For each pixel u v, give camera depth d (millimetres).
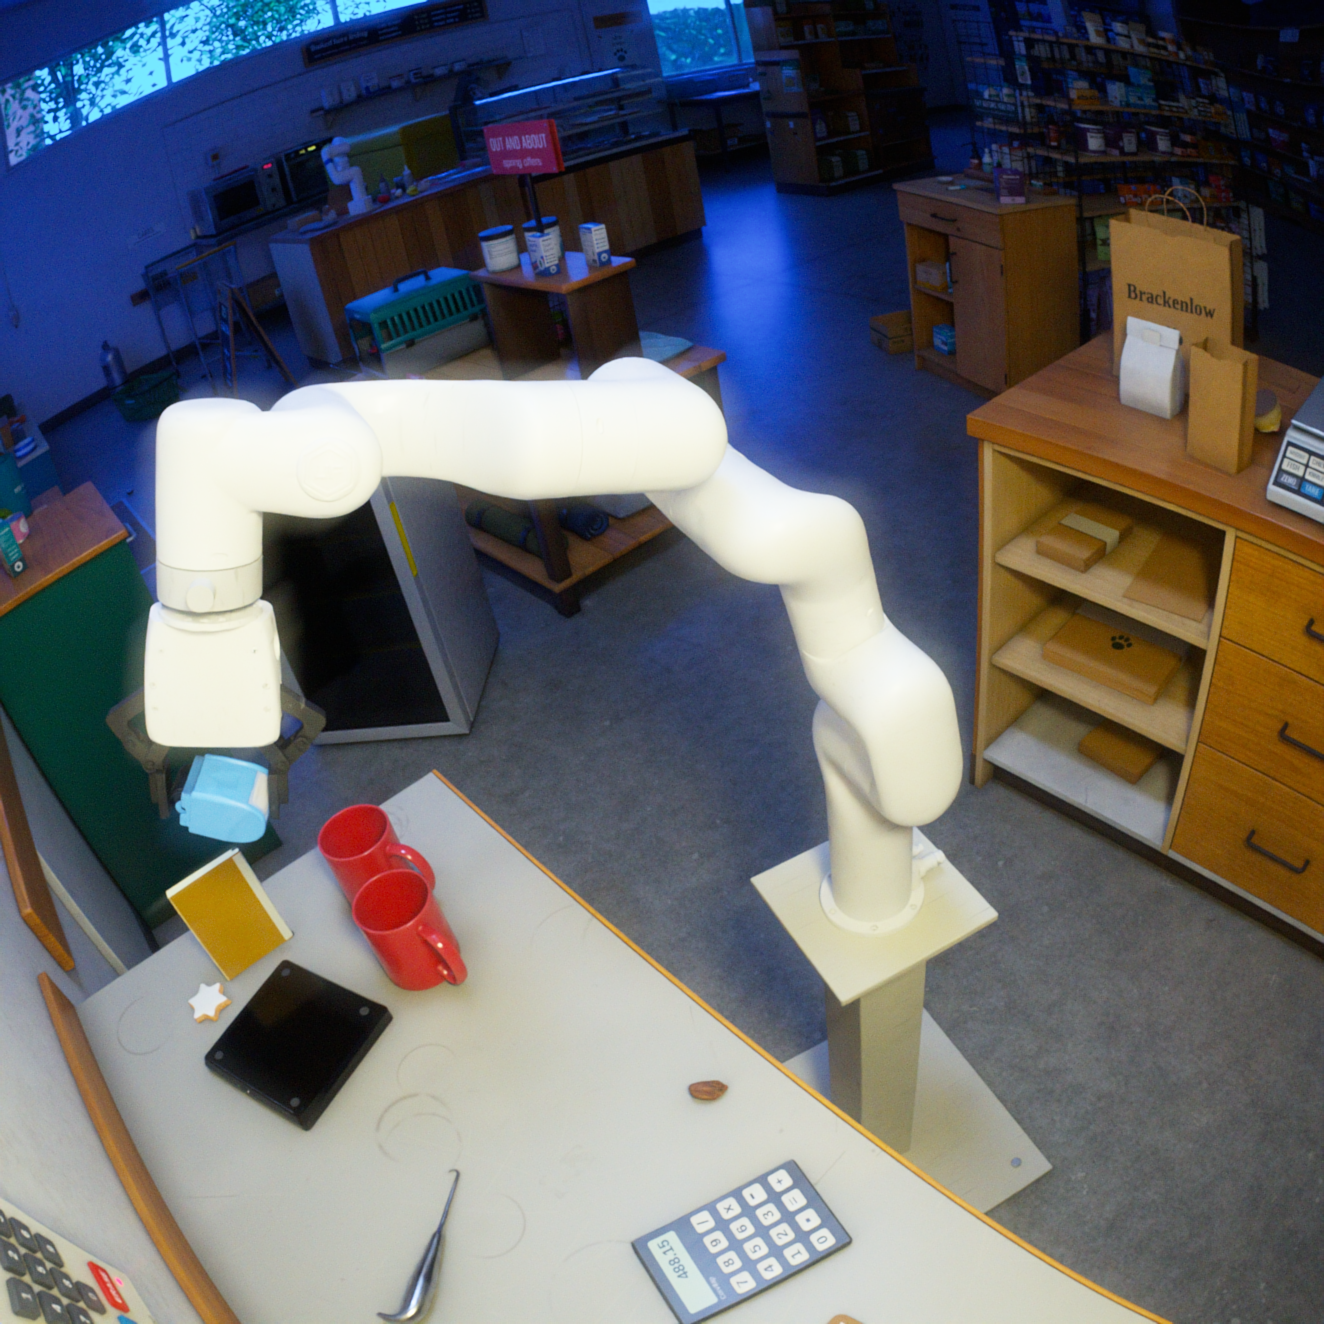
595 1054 871
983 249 3387
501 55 7562
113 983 1010
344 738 2752
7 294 5714
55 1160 585
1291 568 1329
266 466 589
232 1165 808
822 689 909
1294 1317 1031
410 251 5339
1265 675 1467
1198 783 1703
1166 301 1592
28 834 1310
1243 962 1707
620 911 2151
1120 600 1687
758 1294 657
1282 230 6113
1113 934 1853
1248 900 1773
